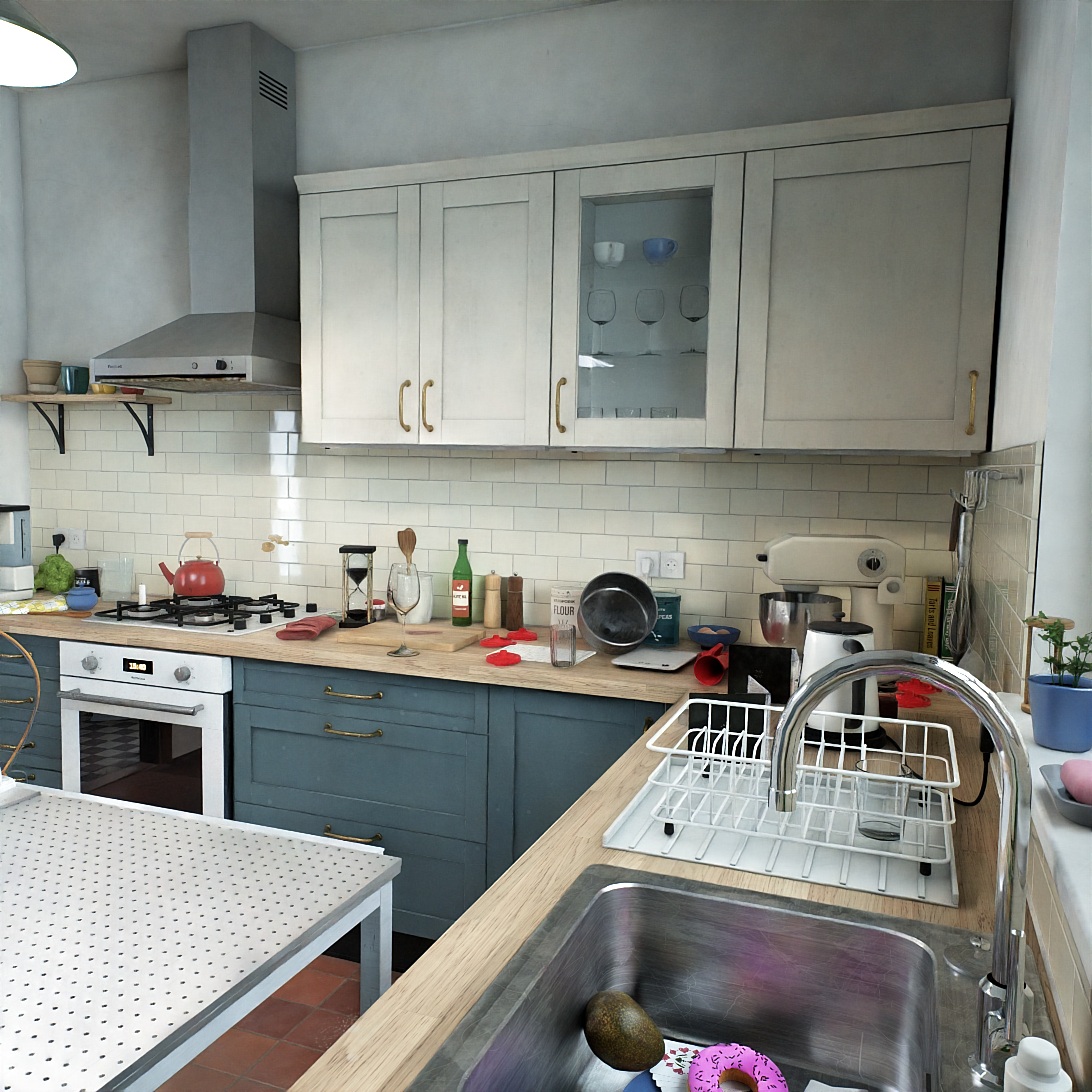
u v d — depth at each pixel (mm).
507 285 2621
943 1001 939
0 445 3596
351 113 3114
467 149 2980
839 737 1759
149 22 2988
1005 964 813
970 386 2223
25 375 3681
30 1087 1020
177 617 2993
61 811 1791
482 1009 905
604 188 2496
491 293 2640
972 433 2225
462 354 2685
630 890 1181
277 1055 2311
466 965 990
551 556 2972
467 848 2505
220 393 3310
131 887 1483
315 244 2818
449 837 2529
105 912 1402
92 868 1549
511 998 927
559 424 2552
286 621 2987
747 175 2365
